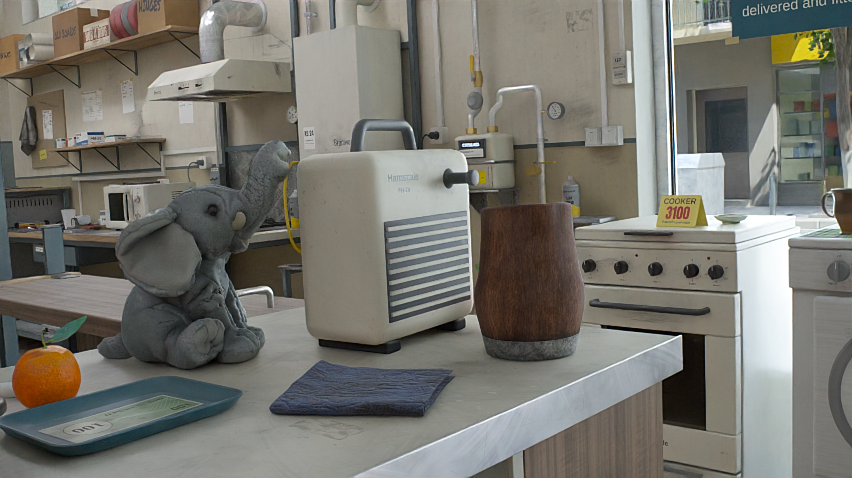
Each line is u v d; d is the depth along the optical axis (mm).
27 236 5173
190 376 967
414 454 678
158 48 5185
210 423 780
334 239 1028
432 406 803
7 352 2233
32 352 844
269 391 886
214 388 857
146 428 734
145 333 996
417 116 3766
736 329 2215
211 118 4874
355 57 3573
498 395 829
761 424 2369
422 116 3794
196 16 4812
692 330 2289
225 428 763
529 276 942
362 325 1015
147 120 5344
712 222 2475
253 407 828
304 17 4259
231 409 824
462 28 3597
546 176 3386
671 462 2379
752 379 2305
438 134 3682
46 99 6250
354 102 3602
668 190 3212
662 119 3200
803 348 2132
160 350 995
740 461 2262
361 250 1006
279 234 4140
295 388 849
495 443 760
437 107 3707
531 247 943
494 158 3344
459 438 721
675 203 2401
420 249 1070
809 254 2070
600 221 3100
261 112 4560
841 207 2080
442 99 3701
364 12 3975
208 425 774
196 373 980
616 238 2433
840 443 2053
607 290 2455
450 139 3699
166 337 993
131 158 5519
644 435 1041
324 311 1049
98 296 1692
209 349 990
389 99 3730
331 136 3718
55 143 5900
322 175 1029
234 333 1023
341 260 1024
